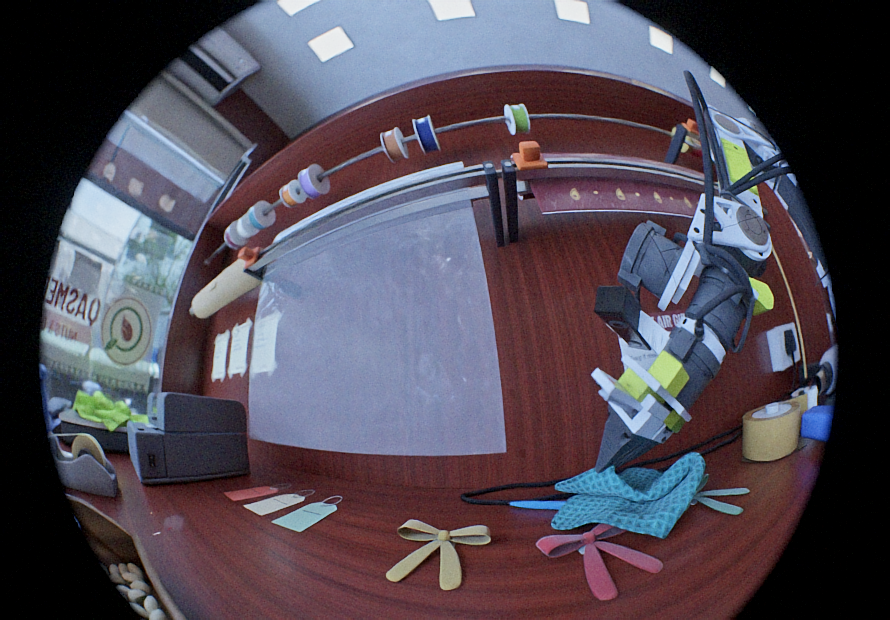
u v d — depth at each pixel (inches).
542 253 14.71
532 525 7.47
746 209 2.08
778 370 5.76
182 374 21.69
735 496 2.71
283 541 6.00
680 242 11.51
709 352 4.20
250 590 2.80
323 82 26.62
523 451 12.77
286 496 10.71
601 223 13.81
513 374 13.83
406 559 5.85
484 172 9.65
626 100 10.56
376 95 33.02
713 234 3.54
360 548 6.52
